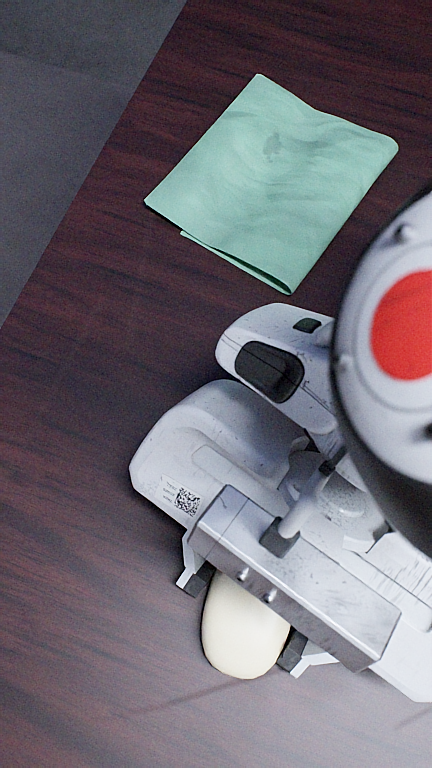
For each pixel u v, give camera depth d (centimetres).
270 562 25.3
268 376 27.8
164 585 38.3
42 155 157.8
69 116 162.5
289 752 35.1
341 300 15.0
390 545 29.3
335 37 55.4
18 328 44.7
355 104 52.5
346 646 24.7
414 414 12.3
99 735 35.3
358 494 32.0
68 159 157.4
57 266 46.6
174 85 53.2
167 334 44.6
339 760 34.9
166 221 48.1
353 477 26.2
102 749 35.1
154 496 34.2
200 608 37.9
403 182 49.6
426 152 50.7
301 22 56.0
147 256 46.9
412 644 30.4
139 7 180.1
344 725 35.6
